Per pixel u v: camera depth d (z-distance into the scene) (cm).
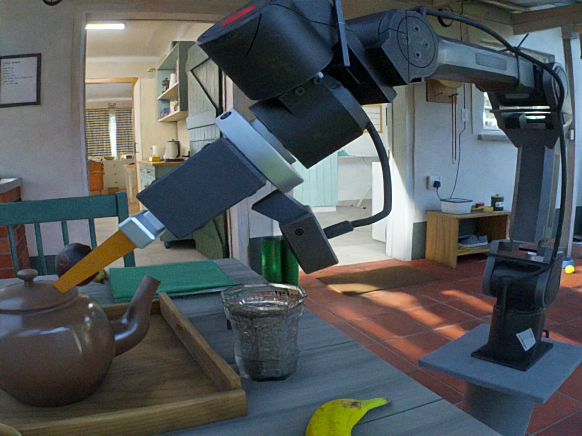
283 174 27.1
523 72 42.6
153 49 554.0
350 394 42.4
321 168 605.3
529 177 52.0
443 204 335.3
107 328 40.5
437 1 309.5
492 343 56.0
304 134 26.6
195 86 341.1
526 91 44.7
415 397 41.2
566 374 49.8
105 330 39.9
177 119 492.7
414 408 39.3
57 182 247.8
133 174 1072.5
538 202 51.2
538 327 53.6
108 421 33.0
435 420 36.9
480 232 367.9
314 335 57.4
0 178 212.5
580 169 420.0
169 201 25.2
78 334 36.5
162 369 46.4
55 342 34.8
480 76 37.9
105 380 43.3
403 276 308.2
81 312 38.0
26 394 34.5
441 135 343.0
